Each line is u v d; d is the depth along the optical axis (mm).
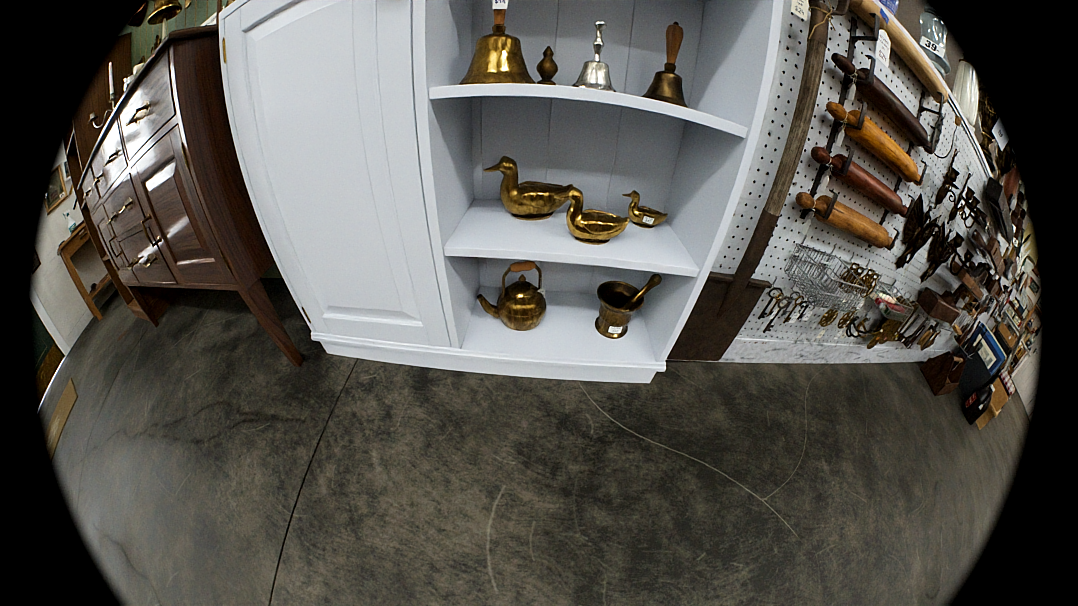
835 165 330
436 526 453
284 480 451
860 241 452
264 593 250
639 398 693
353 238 472
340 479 488
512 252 490
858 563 269
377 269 519
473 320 739
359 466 518
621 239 543
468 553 421
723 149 380
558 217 599
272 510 393
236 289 462
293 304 876
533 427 628
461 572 393
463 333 688
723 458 564
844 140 314
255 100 269
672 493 514
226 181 348
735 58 284
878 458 469
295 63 242
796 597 278
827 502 427
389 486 498
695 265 496
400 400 652
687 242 536
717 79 351
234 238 407
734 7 231
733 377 743
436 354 670
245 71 222
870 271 477
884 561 228
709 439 604
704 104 413
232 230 397
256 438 504
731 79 312
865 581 219
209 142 271
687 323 647
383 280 538
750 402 677
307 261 510
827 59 218
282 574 299
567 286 834
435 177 405
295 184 389
